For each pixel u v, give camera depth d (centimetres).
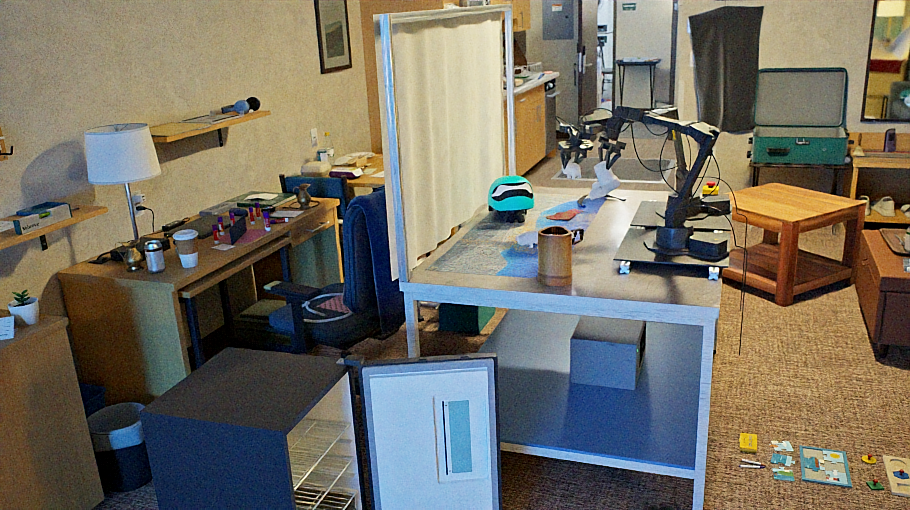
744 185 618.4
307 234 382.9
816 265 462.1
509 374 321.5
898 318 356.5
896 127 568.4
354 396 234.4
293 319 305.5
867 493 272.1
